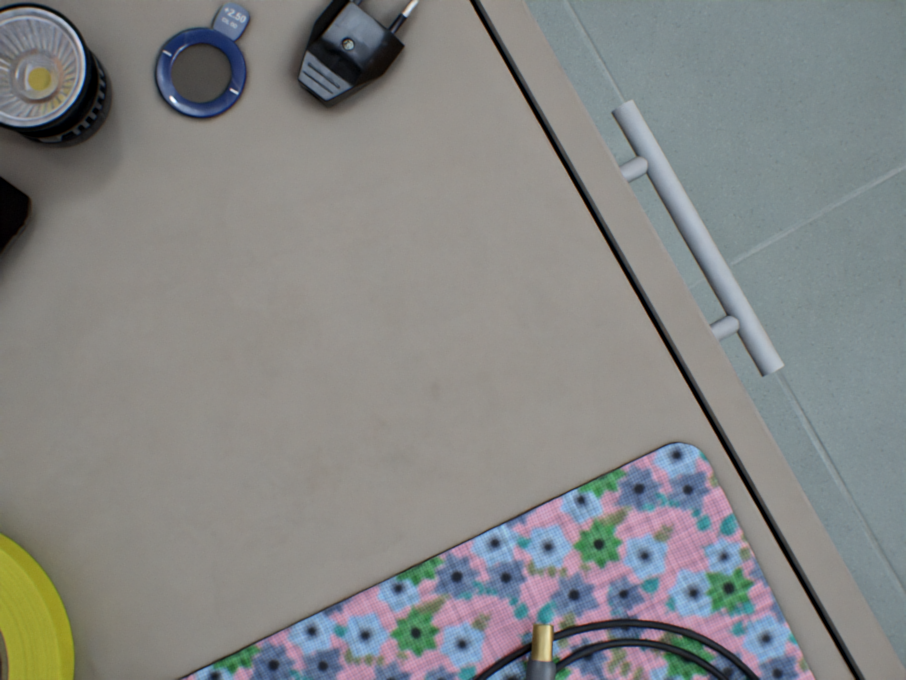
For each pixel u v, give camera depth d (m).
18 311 0.663
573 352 0.662
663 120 1.424
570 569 0.655
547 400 0.661
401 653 0.653
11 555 0.636
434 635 0.653
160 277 0.664
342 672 0.652
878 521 1.404
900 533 1.404
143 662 0.655
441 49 0.669
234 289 0.663
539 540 0.655
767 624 0.653
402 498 0.659
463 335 0.662
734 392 0.663
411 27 0.669
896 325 1.414
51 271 0.664
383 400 0.661
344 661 0.653
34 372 0.662
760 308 1.415
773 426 1.409
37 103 0.630
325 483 0.659
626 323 0.662
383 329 0.662
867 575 1.402
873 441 1.408
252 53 0.669
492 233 0.664
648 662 0.653
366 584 0.657
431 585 0.654
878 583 1.402
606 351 0.662
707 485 0.656
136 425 0.660
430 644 0.653
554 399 0.661
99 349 0.662
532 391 0.661
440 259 0.664
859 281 1.416
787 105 1.424
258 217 0.665
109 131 0.667
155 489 0.659
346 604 0.654
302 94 0.668
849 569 1.402
